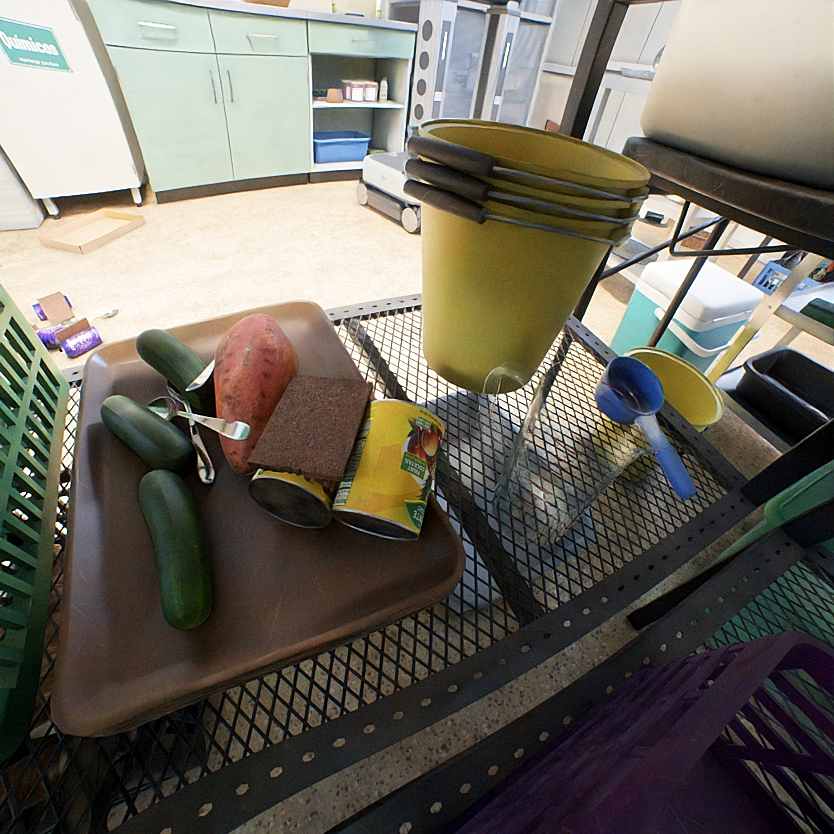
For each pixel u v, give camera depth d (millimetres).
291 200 2076
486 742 284
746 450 1064
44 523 347
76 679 244
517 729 287
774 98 406
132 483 374
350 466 333
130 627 284
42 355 437
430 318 518
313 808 495
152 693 243
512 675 316
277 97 1823
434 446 345
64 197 2051
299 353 530
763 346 1507
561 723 290
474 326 466
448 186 328
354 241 1739
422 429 338
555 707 299
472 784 260
